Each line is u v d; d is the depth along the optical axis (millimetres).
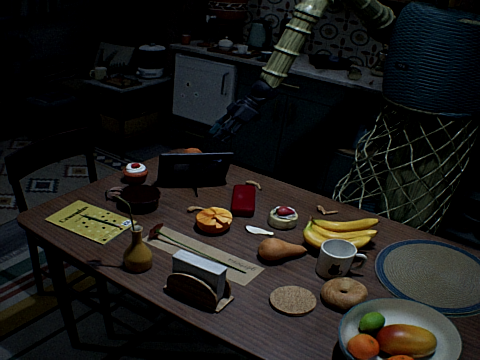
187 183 1477
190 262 952
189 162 1371
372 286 1085
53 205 1296
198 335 1755
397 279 1103
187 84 2922
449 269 1149
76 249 1125
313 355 875
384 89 1774
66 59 3530
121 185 1432
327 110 2479
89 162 1785
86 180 2792
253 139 2850
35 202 2517
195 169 1408
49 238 1153
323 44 2779
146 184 1451
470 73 1568
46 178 2773
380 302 943
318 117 2530
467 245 2460
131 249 1043
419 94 1637
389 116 2294
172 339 1722
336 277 1091
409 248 1227
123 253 1131
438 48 1512
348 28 2637
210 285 956
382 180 2485
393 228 1327
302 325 953
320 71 2475
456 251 1225
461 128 1822
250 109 1527
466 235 2458
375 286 1085
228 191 1452
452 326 869
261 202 1407
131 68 3091
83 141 1728
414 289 1071
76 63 3612
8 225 2298
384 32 1709
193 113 3008
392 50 1659
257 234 1254
